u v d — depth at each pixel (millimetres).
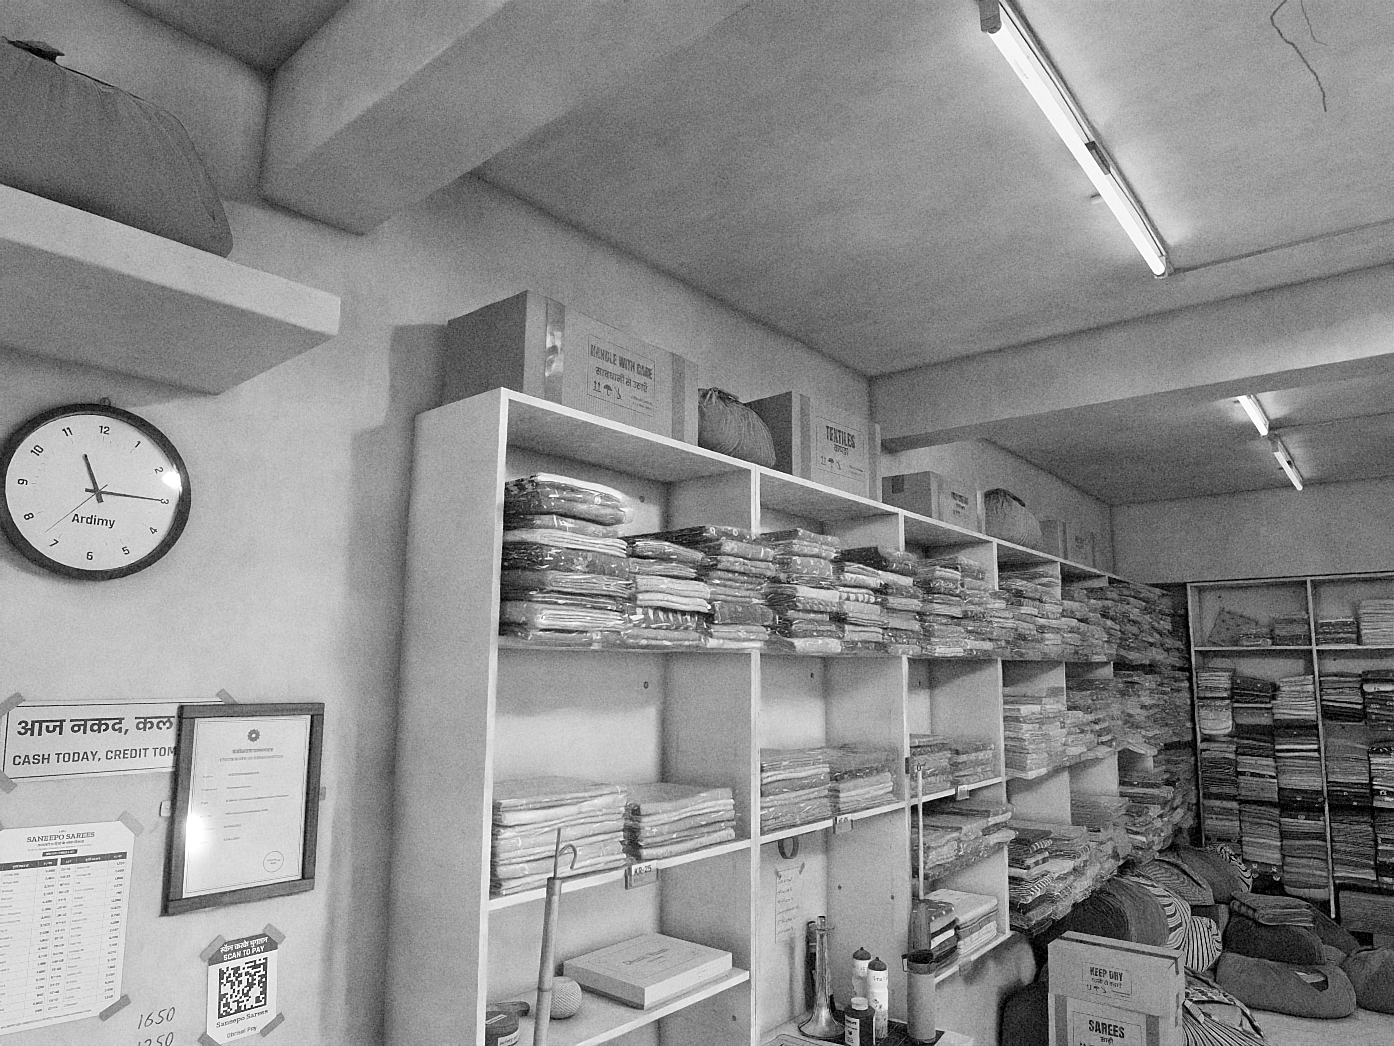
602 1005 1848
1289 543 5307
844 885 2834
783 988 2645
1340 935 4748
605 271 2344
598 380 1872
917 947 2630
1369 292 2397
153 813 1398
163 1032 1372
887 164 1966
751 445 2293
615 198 2128
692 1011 2167
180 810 1416
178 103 1525
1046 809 4009
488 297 2032
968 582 3036
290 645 1602
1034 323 2868
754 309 2792
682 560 1895
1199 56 1578
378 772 1713
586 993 1916
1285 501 5348
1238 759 5327
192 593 1479
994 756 3380
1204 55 1575
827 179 2033
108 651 1372
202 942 1434
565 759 2073
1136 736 4663
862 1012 2451
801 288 2631
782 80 1684
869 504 2727
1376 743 5024
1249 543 5452
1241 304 2613
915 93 1715
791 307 2773
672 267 2501
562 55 1246
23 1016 1230
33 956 1248
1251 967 4438
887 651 2585
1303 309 2502
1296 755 5134
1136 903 4324
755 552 2078
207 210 1188
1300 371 2517
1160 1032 3198
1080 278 2526
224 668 1508
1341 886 5158
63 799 1303
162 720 1421
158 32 1506
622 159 1961
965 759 3154
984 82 1676
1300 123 1763
